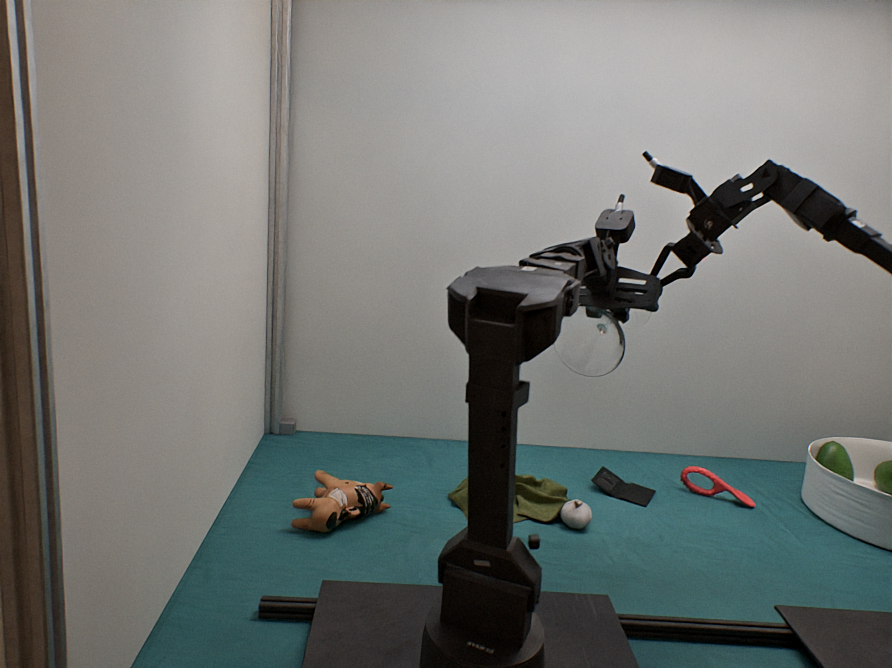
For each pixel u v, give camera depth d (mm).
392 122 1332
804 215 842
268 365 1409
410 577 996
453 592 723
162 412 829
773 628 919
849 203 1397
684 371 1471
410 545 1077
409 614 874
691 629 908
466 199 1371
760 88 1339
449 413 1477
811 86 1341
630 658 829
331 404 1464
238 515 1124
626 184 1374
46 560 519
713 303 1438
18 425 489
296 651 834
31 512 503
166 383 836
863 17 1315
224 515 1120
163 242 794
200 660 808
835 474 1234
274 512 1141
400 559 1038
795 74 1335
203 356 978
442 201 1371
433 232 1385
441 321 1429
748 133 1358
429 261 1398
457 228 1384
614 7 1296
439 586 935
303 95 1316
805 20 1313
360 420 1475
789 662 889
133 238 710
